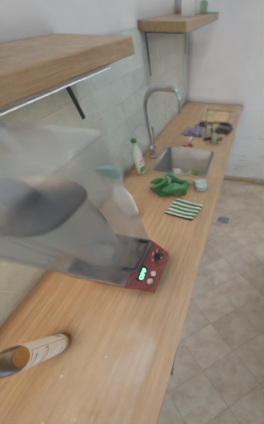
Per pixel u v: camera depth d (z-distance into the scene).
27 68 0.205
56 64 0.235
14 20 0.309
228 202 1.978
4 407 0.364
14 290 0.460
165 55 0.864
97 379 0.392
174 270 0.549
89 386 0.385
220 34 1.056
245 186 2.148
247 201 1.990
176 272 0.546
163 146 1.003
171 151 1.026
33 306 0.483
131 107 0.719
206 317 1.266
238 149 1.785
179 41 0.970
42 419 0.354
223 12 0.976
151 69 0.779
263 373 1.080
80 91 0.470
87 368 0.403
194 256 0.580
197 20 0.680
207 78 1.274
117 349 0.426
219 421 0.957
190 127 1.123
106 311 0.477
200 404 0.996
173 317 0.469
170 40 0.867
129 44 0.357
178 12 0.872
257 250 1.605
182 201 0.720
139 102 0.766
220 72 1.227
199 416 0.967
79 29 0.424
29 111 0.369
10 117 0.340
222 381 1.056
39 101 0.381
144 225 0.656
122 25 0.550
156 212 0.696
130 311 0.477
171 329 0.452
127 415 0.359
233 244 1.642
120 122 0.679
